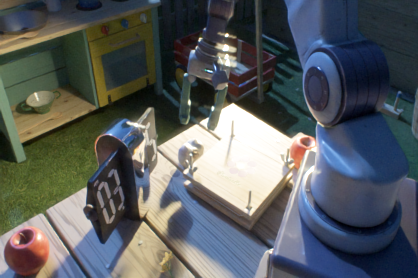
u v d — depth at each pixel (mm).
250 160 835
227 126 1005
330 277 407
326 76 401
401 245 439
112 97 2300
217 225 751
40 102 2219
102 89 2227
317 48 420
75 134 2220
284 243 438
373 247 422
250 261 689
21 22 2024
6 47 1734
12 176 1942
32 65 2235
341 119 409
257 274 612
